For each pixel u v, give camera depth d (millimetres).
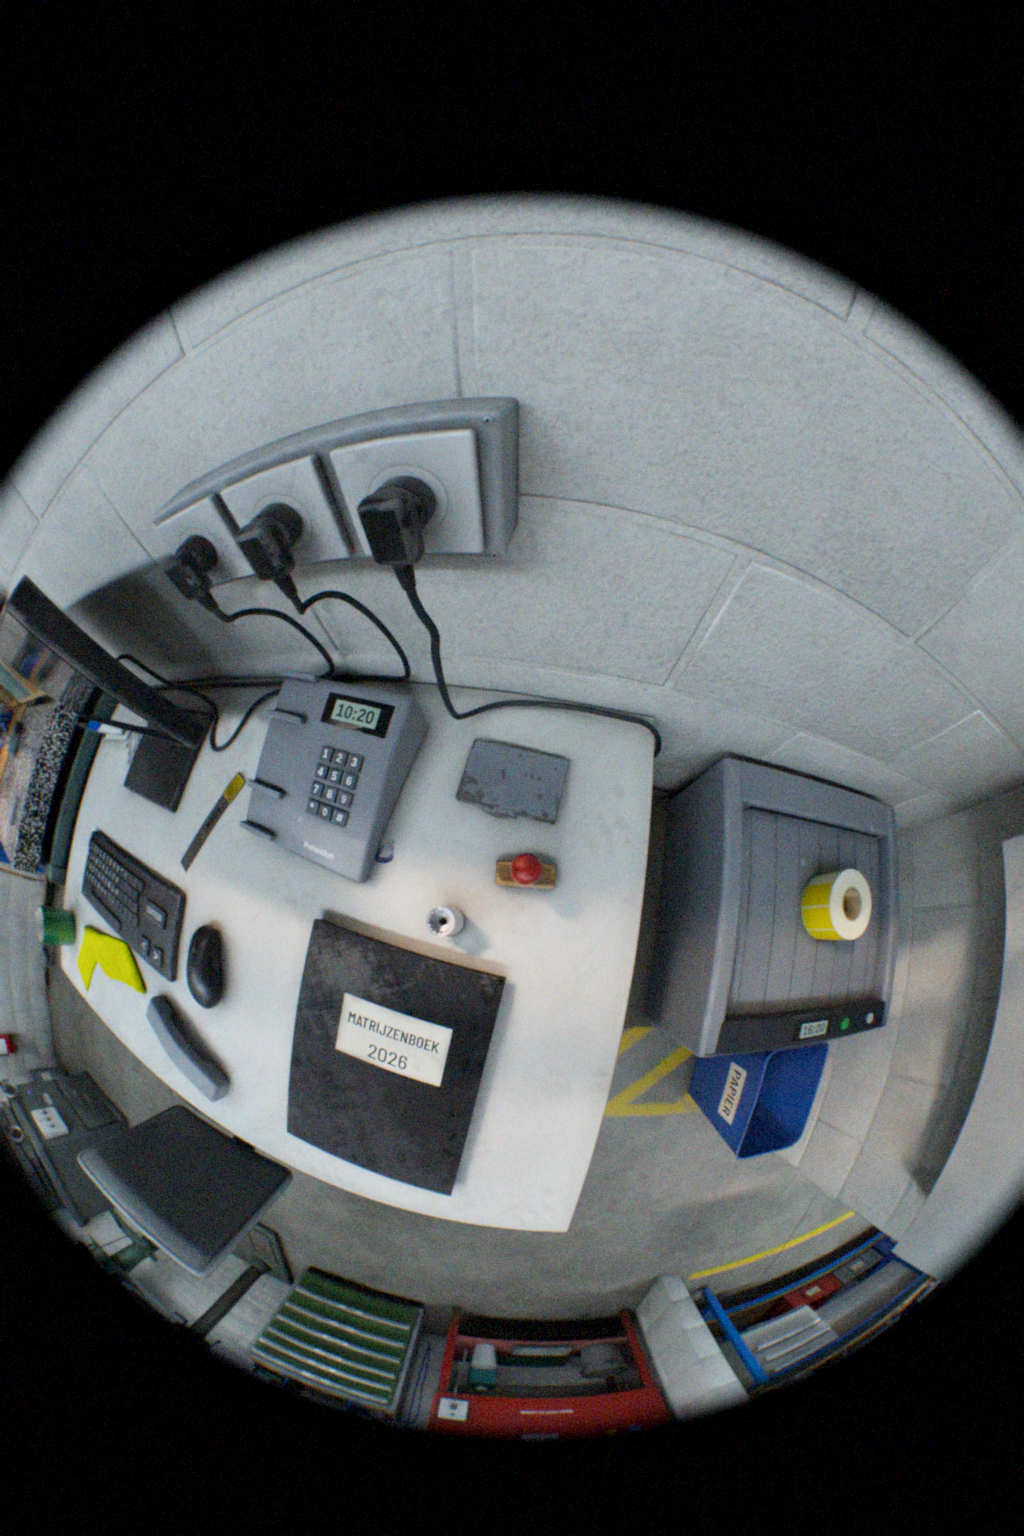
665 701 398
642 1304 505
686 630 285
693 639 295
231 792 384
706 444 118
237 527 145
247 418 84
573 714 424
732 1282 511
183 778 380
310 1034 299
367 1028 306
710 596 240
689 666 331
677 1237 699
